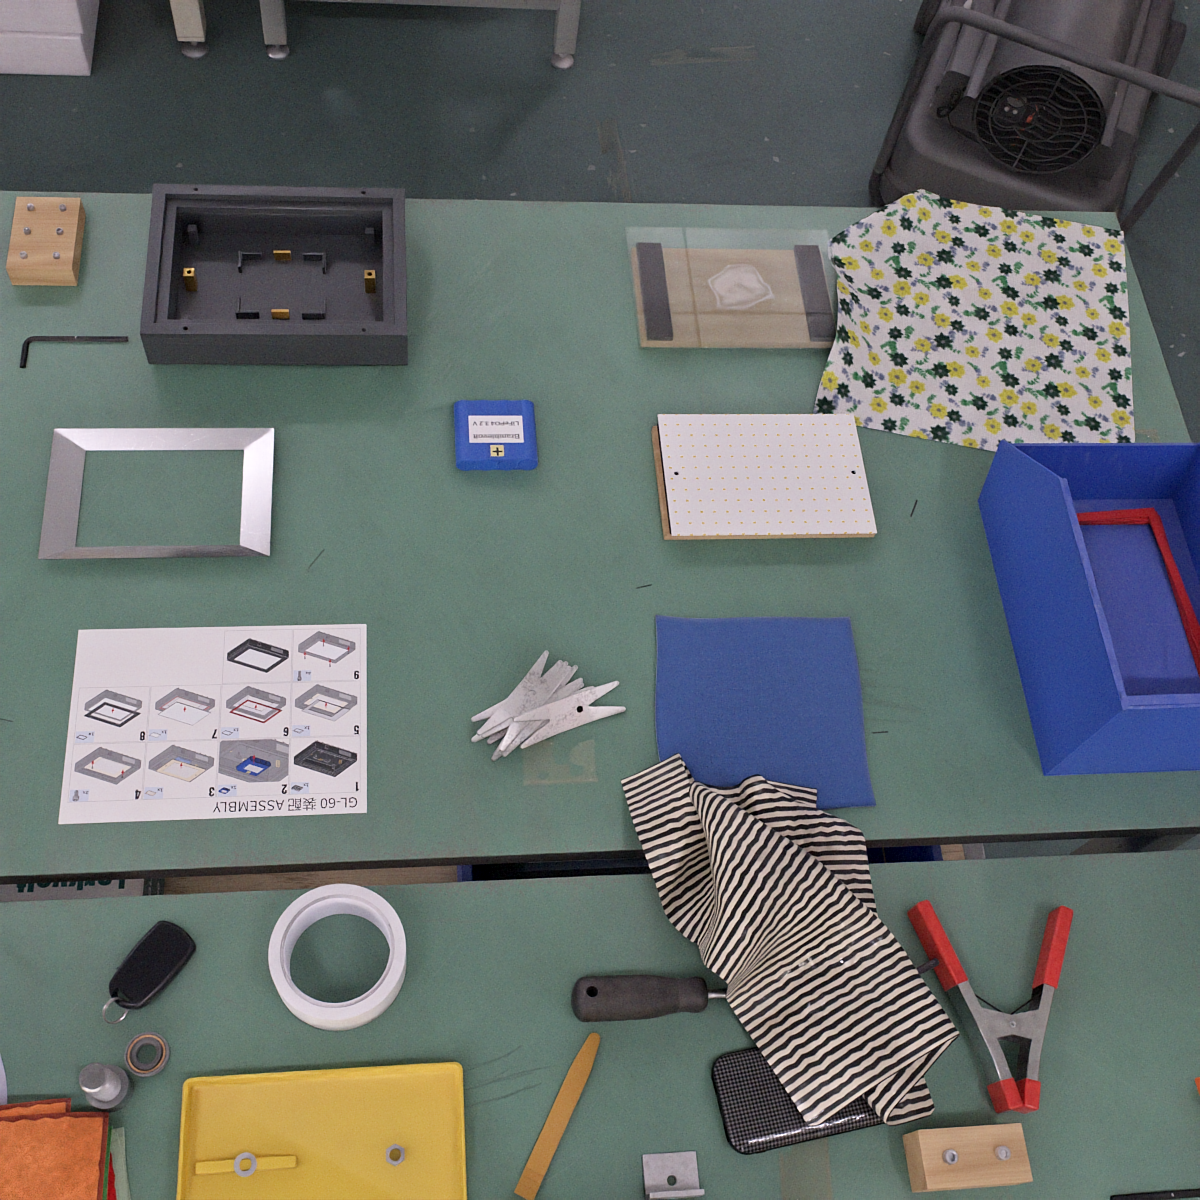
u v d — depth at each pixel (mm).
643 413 1308
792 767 1150
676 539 1246
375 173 2446
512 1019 1035
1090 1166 1030
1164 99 2758
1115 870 1142
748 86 2650
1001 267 1442
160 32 2552
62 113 2435
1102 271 1455
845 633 1214
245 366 1285
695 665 1185
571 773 1132
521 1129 1000
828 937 1045
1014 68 2078
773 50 2704
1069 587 1123
